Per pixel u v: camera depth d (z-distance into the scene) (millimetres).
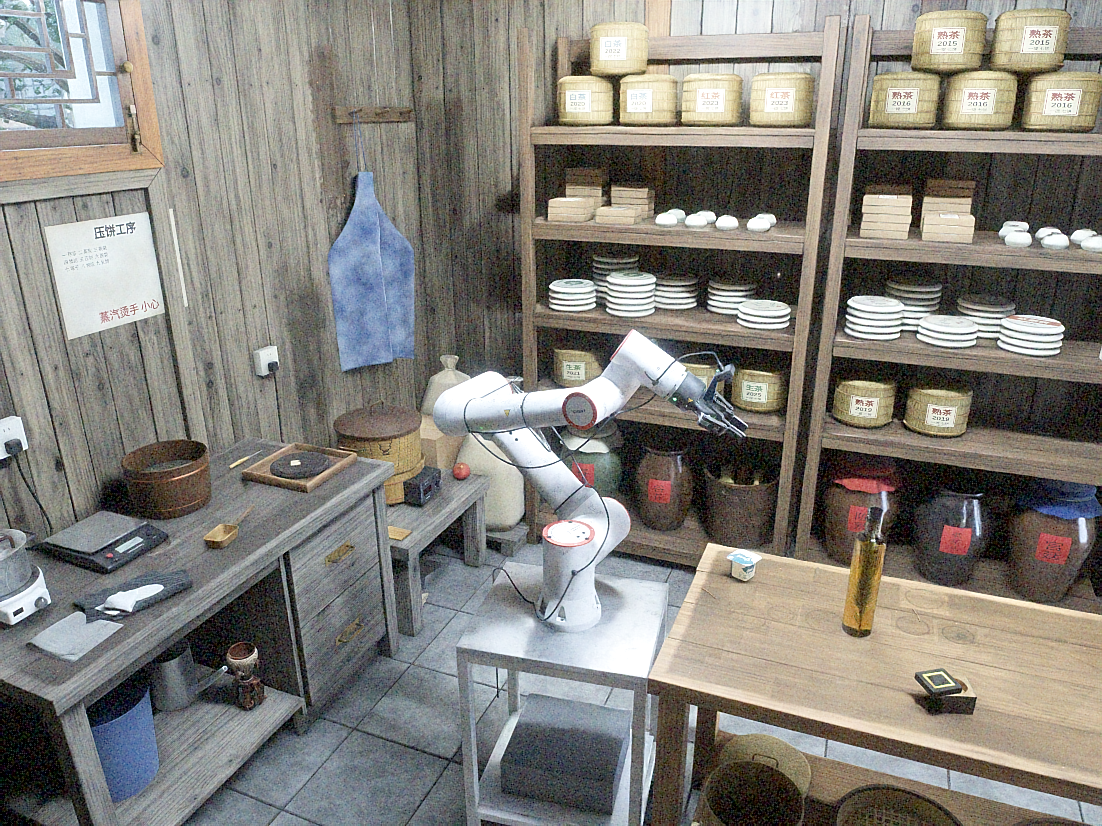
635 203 3032
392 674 2644
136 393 2315
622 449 3631
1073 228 2673
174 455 2319
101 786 1644
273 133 2693
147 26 2176
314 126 2882
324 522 2218
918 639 1621
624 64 2765
